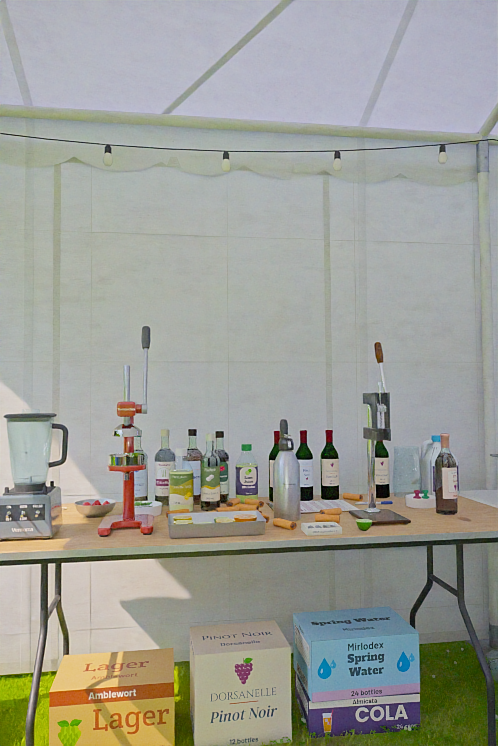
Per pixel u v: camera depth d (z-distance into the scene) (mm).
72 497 2532
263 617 2624
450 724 2095
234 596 2614
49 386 2538
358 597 2699
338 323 2744
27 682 2436
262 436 2663
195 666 1950
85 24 2215
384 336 2770
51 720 1872
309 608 2660
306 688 2085
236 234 2691
